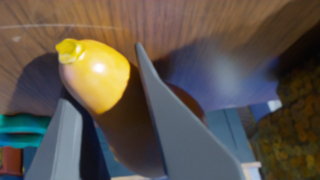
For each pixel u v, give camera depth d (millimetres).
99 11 107
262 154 166
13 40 123
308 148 126
